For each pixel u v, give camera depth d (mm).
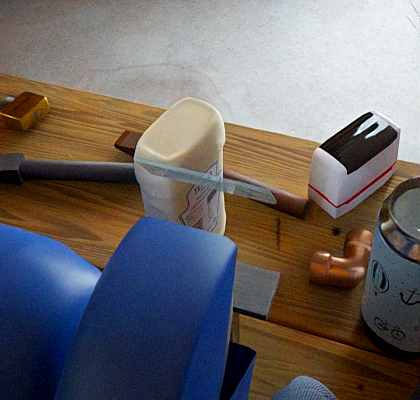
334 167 569
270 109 2076
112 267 295
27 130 698
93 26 2412
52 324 331
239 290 431
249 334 530
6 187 647
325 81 2150
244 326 535
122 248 303
